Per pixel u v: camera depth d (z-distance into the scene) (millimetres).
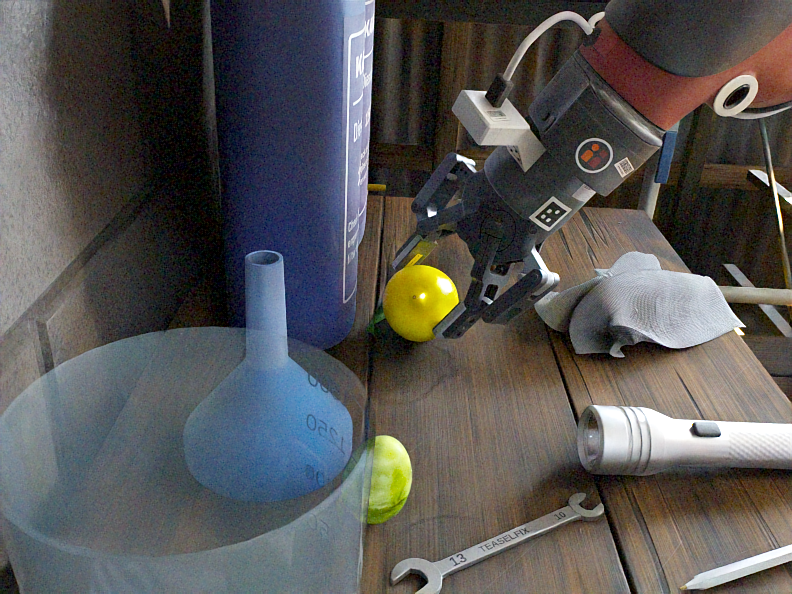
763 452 493
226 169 552
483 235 563
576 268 787
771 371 1048
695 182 2285
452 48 2219
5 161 401
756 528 463
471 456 510
